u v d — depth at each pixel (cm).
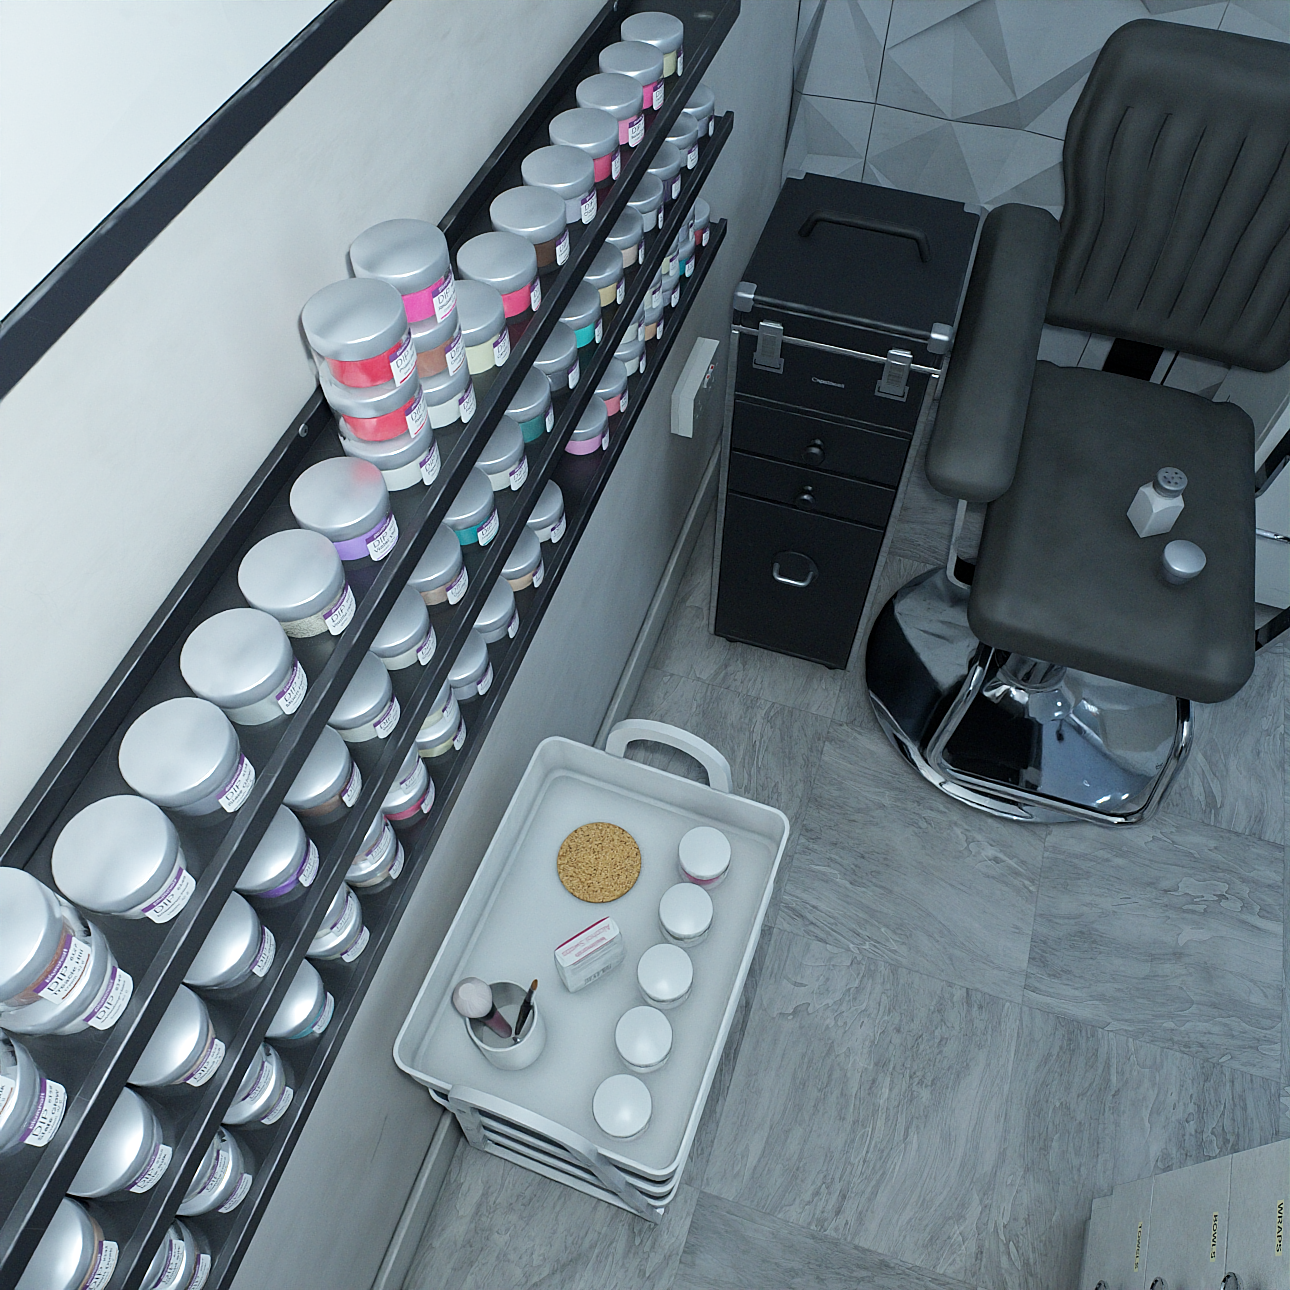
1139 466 146.7
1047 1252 144.2
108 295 46.4
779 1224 146.9
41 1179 41.2
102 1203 51.9
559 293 71.8
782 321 133.0
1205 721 191.8
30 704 48.5
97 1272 48.6
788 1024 162.6
